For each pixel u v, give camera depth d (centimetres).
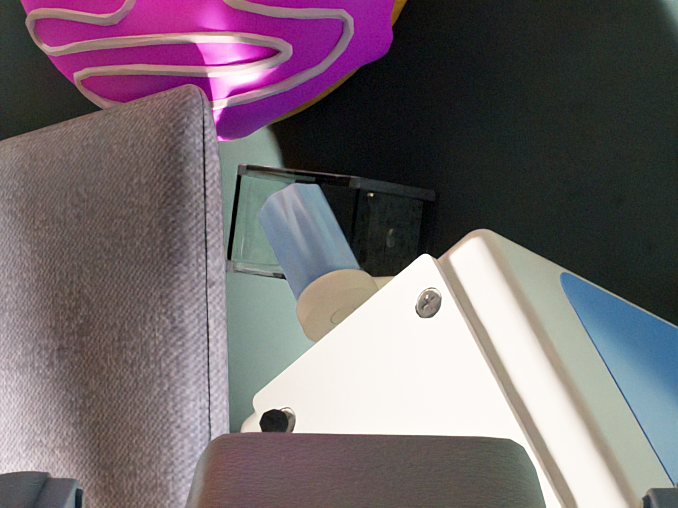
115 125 41.6
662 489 22.3
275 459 14.6
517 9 41.7
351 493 13.8
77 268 41.8
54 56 43.8
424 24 42.7
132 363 40.1
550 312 31.4
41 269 42.9
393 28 43.0
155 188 40.0
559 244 40.9
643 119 40.2
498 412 30.2
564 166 41.0
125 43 41.9
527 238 41.3
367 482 14.1
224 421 39.5
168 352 39.3
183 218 39.5
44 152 43.5
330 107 43.7
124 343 40.4
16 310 43.6
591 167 40.7
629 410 31.2
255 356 44.2
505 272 31.3
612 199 40.4
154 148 40.2
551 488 29.3
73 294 41.9
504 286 31.1
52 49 43.5
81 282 41.7
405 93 42.8
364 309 32.4
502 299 31.0
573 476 29.4
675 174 39.8
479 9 42.1
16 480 22.1
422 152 42.5
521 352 30.5
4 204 44.3
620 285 40.2
